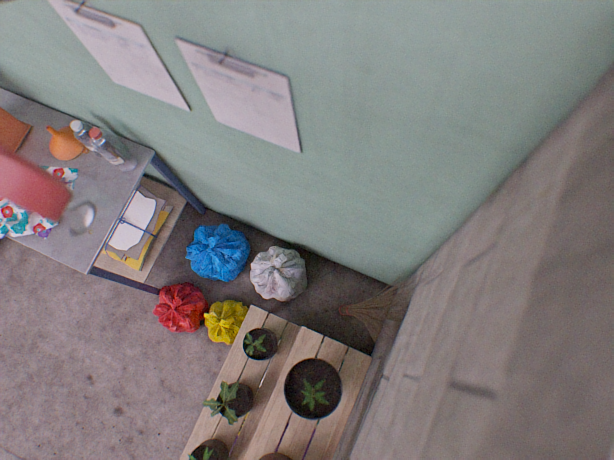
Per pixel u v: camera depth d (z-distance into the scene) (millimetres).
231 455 1754
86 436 2204
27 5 1000
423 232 1308
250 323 1878
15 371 2306
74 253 1645
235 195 1885
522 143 705
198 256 2206
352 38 644
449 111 709
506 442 379
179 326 2169
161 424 2197
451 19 535
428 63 625
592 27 465
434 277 1203
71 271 2422
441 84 656
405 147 880
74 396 2256
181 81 1038
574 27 474
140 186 2166
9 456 2202
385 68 676
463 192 955
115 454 2175
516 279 529
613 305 306
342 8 596
